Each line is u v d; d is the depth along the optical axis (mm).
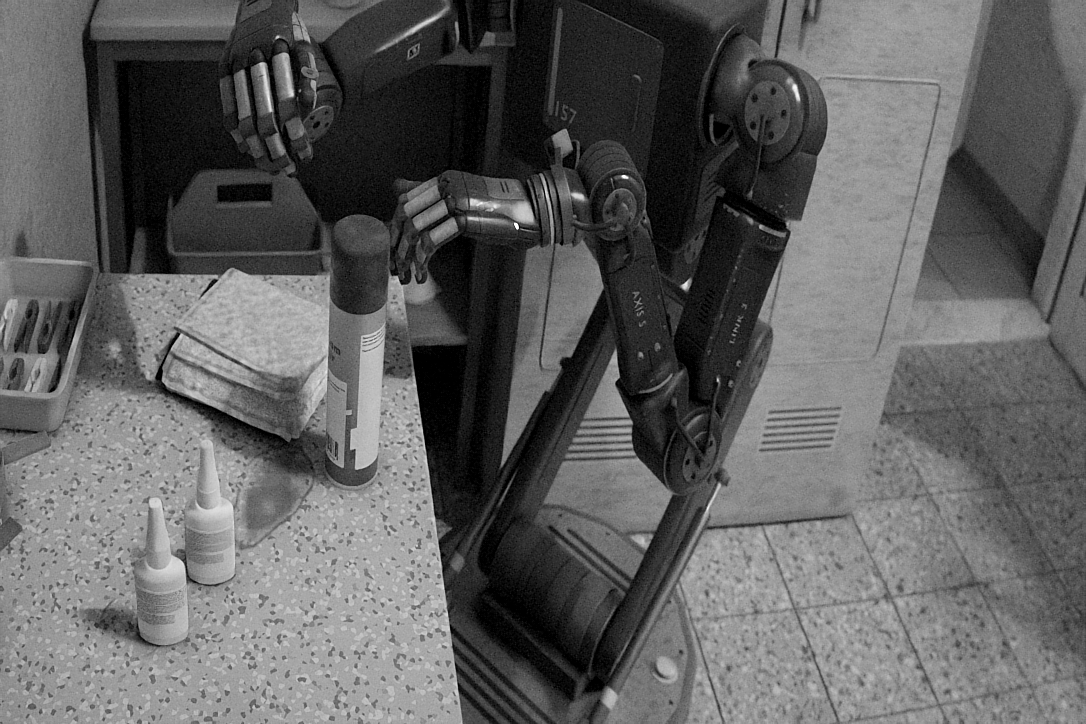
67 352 1185
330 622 924
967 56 1813
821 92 1148
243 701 859
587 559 1834
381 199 2522
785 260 1971
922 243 1969
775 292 1998
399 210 1092
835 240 1958
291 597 944
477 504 2307
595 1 1253
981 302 2888
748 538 2222
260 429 1110
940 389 2595
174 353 1142
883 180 1910
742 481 2184
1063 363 2671
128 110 2415
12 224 1414
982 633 1983
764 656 1980
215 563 940
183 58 1938
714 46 1153
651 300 1112
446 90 2420
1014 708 1832
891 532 2218
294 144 958
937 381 2620
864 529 2229
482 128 2349
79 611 921
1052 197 2965
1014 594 2055
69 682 863
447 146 2474
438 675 883
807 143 1108
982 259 3073
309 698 863
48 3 1629
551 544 1699
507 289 2083
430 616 931
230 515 928
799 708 1881
